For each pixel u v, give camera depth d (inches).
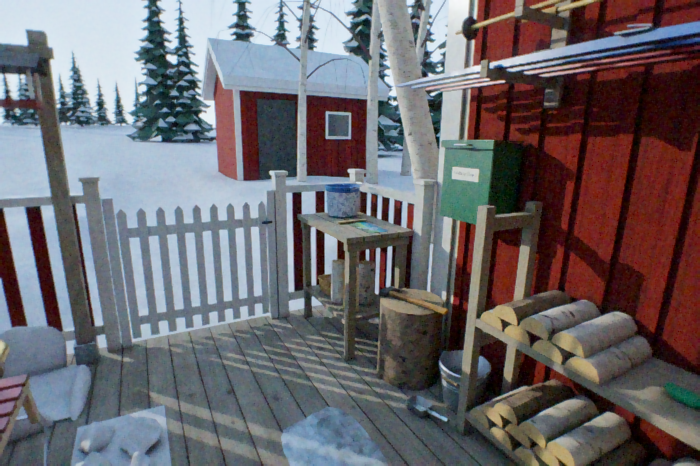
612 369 42.47
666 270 45.30
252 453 57.66
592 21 49.66
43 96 66.27
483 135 68.58
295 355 84.53
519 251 63.65
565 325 48.23
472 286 56.63
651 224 46.77
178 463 55.42
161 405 67.55
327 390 72.85
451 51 72.13
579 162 53.84
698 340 43.59
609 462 45.93
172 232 86.23
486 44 65.84
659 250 45.75
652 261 47.08
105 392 70.51
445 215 68.26
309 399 70.19
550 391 56.26
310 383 74.86
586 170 53.17
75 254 73.90
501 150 58.27
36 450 56.67
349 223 87.46
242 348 86.88
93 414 64.73
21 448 56.90
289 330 95.58
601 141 50.98
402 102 124.02
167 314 88.95
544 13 49.70
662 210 45.58
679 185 43.30
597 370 41.31
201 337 91.25
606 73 49.48
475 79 56.75
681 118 42.94
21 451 56.34
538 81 51.90
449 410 67.89
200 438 60.29
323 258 105.78
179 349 85.80
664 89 44.07
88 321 77.56
